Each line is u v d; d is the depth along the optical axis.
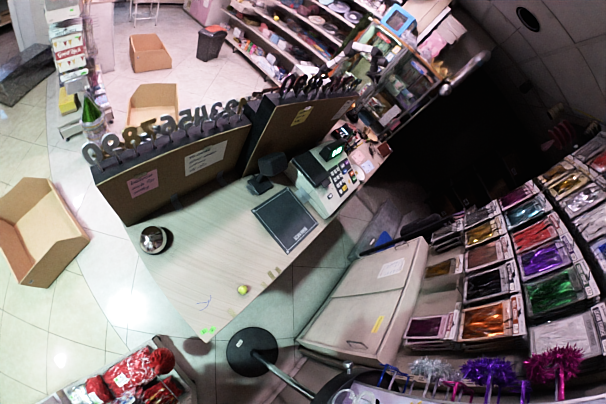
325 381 0.868
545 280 0.307
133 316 0.833
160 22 2.329
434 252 1.145
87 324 0.628
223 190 0.639
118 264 0.923
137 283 0.945
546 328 0.210
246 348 1.070
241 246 0.582
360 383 0.350
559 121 0.855
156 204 0.469
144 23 2.107
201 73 2.162
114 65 1.416
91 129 0.842
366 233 2.047
